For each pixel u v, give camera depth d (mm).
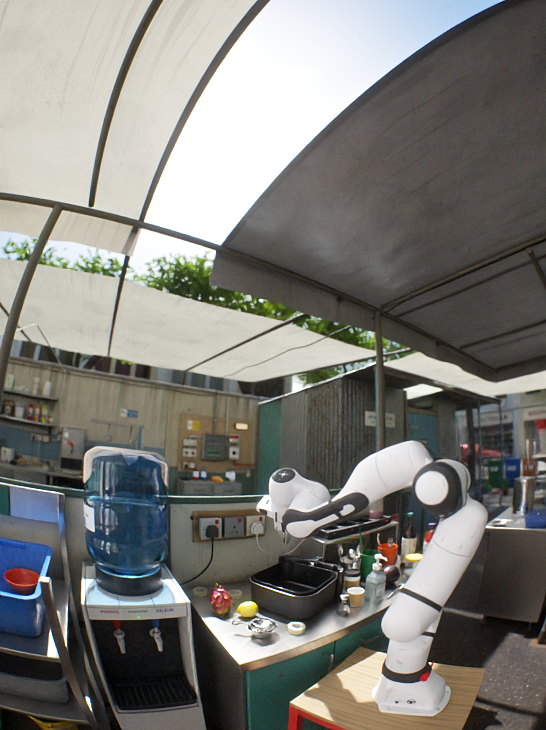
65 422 3576
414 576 540
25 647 283
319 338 2755
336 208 1170
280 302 1631
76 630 626
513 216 1051
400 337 2254
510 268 1459
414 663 450
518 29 231
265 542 1212
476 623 1444
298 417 4393
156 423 4387
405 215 1175
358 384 3926
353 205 1144
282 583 1073
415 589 508
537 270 1331
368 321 2058
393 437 4173
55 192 929
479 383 4047
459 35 349
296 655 620
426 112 660
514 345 2630
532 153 681
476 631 1338
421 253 1448
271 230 1324
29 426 3232
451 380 3920
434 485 520
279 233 1345
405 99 629
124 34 366
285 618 804
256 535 1140
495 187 911
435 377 3737
